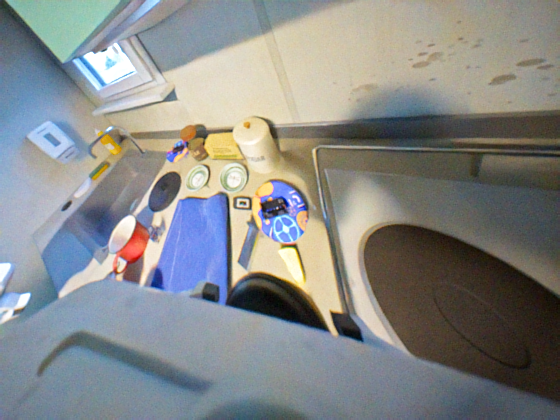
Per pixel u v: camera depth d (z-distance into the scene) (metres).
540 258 0.212
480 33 0.266
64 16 0.235
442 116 0.340
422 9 0.276
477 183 0.279
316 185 0.391
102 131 1.112
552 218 0.229
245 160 0.545
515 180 0.272
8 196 0.747
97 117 1.106
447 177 0.306
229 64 0.490
